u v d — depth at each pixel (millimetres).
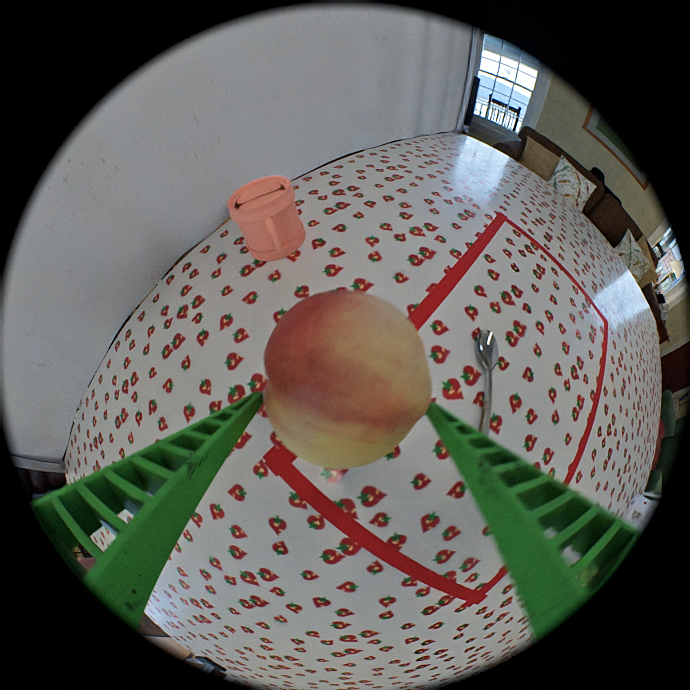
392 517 175
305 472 195
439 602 123
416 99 314
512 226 301
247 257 288
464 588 127
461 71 219
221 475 194
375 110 308
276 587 144
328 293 82
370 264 270
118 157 90
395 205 314
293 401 68
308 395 63
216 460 52
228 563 153
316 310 72
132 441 204
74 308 159
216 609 115
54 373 144
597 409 180
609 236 745
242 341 244
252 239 245
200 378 231
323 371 61
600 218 738
